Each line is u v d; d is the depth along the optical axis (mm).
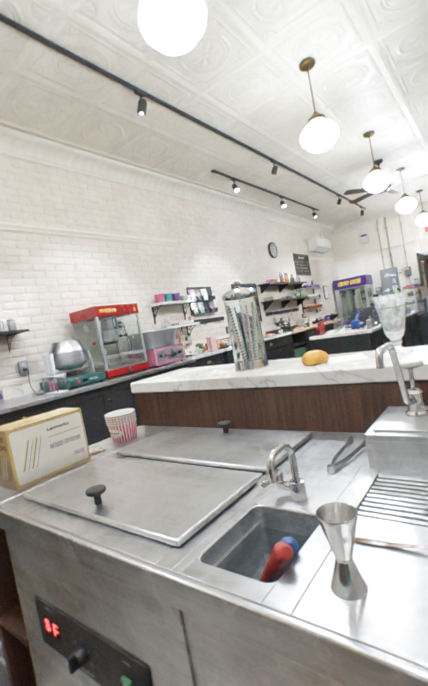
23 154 3319
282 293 6976
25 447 898
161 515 606
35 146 3362
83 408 2915
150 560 510
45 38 2292
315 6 2418
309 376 924
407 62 3163
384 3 2496
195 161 4335
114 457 1010
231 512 604
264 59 2821
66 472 950
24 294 3213
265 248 6672
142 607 532
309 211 7384
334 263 9410
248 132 3880
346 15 2538
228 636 435
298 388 951
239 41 2600
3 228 3120
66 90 2786
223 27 2455
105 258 3924
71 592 659
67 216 3625
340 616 363
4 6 2064
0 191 3150
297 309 7303
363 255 9079
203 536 548
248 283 6020
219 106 3318
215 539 534
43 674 790
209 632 454
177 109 3231
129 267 4166
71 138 3429
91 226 3830
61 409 1055
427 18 2703
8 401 2843
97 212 3910
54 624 710
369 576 409
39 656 789
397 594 378
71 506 701
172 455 902
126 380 3262
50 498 758
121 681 573
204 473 754
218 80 2965
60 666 732
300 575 430
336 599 385
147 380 1333
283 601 395
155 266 4483
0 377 2983
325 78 3185
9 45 2318
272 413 1008
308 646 354
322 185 5890
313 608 378
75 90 2808
